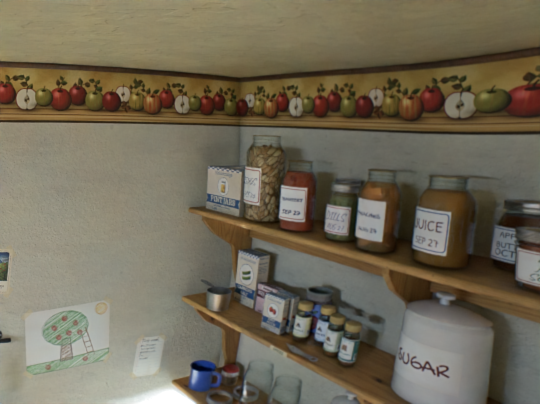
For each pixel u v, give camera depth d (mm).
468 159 807
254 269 1381
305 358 1013
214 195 1446
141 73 1457
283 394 1321
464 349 705
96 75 1425
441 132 857
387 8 519
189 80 1511
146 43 991
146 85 1471
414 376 760
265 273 1377
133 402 1580
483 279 658
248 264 1409
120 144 1466
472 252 802
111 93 1443
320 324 1063
